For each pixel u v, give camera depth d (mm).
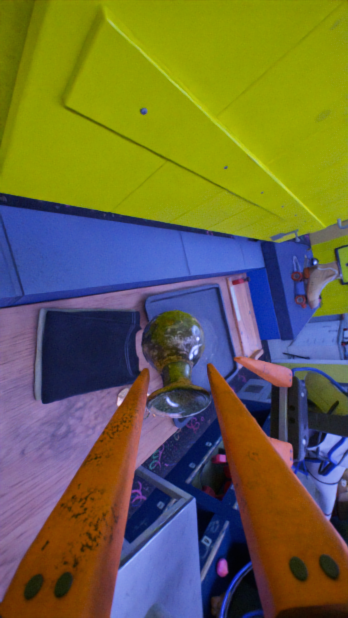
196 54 144
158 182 284
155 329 176
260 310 1156
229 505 1296
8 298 297
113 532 72
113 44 122
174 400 167
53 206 345
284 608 51
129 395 135
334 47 162
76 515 72
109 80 140
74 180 240
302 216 622
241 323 972
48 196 258
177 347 168
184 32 131
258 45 148
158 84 150
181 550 635
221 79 165
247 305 1049
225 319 860
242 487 79
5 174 208
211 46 141
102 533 68
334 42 158
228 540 1201
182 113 178
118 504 79
